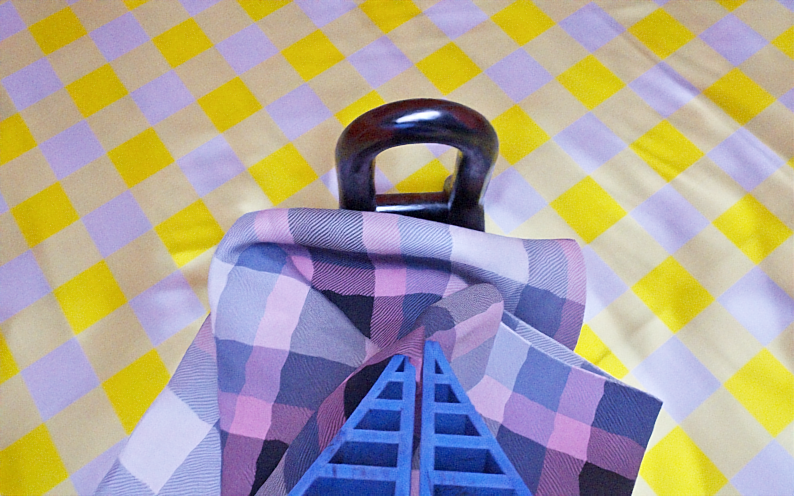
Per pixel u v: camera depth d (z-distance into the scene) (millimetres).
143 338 263
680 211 278
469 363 209
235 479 225
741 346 252
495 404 234
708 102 302
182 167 298
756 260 268
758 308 259
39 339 265
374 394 154
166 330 264
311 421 187
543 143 296
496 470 136
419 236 233
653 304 261
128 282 274
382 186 289
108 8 342
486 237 238
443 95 310
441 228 236
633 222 277
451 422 150
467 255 234
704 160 289
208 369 248
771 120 297
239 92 315
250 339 235
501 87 310
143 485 233
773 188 282
